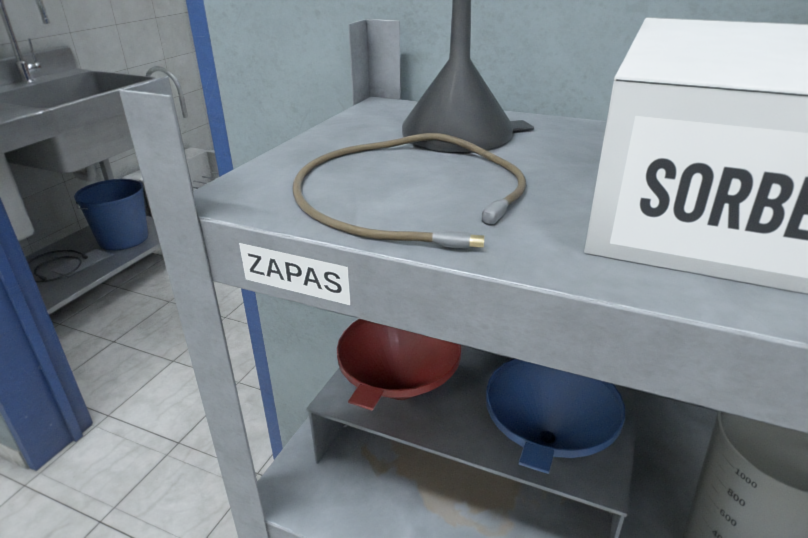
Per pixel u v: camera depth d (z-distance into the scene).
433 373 0.565
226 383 0.450
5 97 2.160
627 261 0.321
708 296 0.291
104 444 1.782
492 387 0.529
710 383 0.284
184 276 0.406
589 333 0.298
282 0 0.651
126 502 1.601
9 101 2.176
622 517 0.459
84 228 2.672
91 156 2.136
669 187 0.292
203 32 0.716
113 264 2.383
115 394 1.973
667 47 0.341
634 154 0.291
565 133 0.520
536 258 0.325
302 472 0.588
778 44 0.346
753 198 0.279
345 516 0.544
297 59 0.680
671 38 0.367
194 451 1.755
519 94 0.595
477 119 0.474
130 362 2.118
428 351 0.584
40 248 2.547
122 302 2.459
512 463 0.499
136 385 2.011
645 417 0.650
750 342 0.265
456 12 0.459
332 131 0.531
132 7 2.734
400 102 0.617
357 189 0.413
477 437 0.524
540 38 0.561
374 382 0.567
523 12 0.556
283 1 0.651
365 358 0.577
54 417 1.714
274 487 0.573
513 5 0.556
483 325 0.323
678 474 0.582
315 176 0.435
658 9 0.510
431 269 0.319
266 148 0.763
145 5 2.799
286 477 0.583
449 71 0.478
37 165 2.108
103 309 2.415
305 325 0.902
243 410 1.903
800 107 0.254
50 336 1.648
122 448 1.767
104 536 1.512
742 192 0.279
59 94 2.351
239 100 0.742
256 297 0.917
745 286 0.298
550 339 0.309
